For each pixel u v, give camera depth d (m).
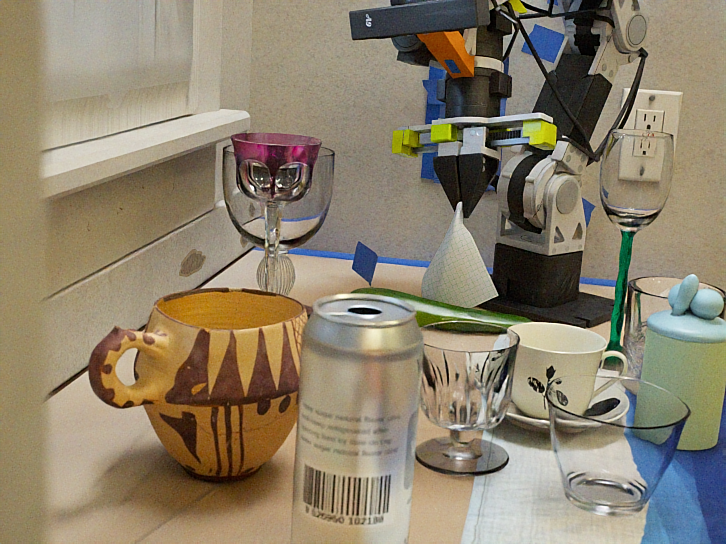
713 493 0.734
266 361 0.661
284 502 0.684
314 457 0.564
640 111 1.284
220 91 1.255
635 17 1.140
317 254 1.377
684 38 1.264
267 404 0.666
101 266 0.924
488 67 1.022
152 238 1.039
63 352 0.864
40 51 0.143
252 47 1.361
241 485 0.705
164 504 0.672
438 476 0.737
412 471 0.583
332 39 1.340
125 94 0.930
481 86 1.021
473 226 1.361
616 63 1.156
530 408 0.824
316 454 0.563
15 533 0.150
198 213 1.170
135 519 0.650
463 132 1.033
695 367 0.789
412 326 0.561
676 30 1.263
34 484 0.155
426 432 0.814
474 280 1.027
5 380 0.143
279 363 0.667
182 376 0.655
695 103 1.278
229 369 0.651
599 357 0.817
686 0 1.254
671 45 1.268
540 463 0.766
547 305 1.150
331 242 1.400
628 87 1.288
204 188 1.182
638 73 1.173
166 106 1.042
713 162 1.289
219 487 0.700
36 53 0.142
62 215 0.839
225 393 0.653
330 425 0.554
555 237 1.198
